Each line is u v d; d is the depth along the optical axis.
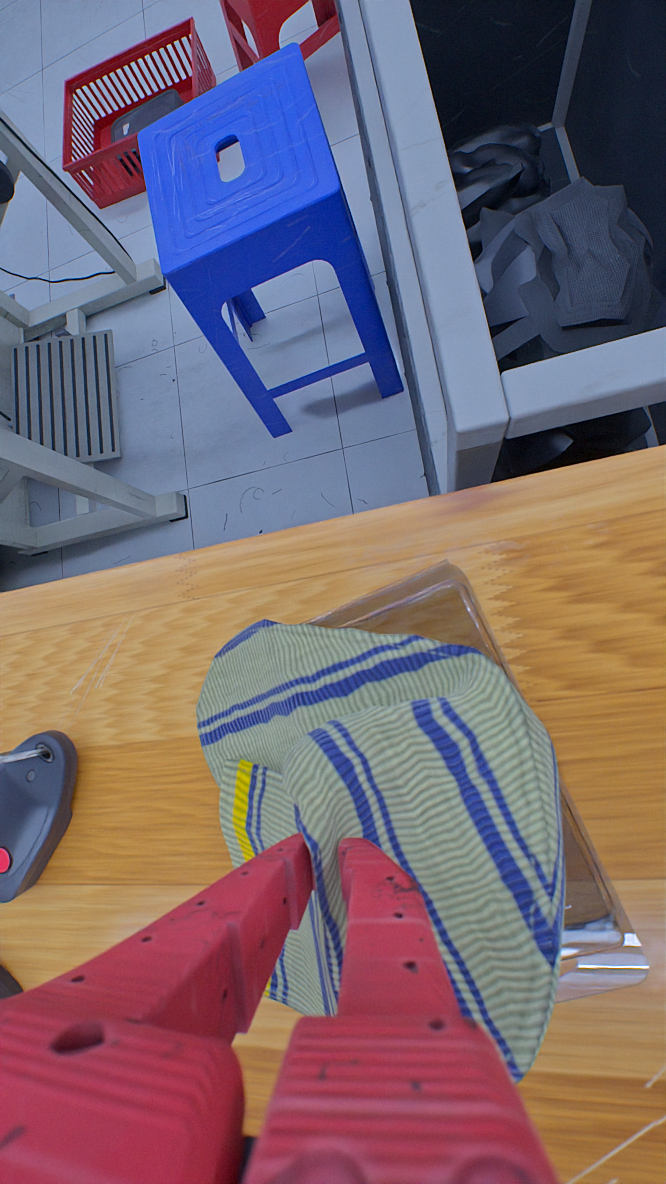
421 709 0.096
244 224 0.558
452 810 0.093
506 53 0.733
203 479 1.054
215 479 1.045
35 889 0.166
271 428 0.974
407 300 0.431
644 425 0.606
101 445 1.055
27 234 1.324
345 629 0.119
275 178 0.553
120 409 1.147
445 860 0.093
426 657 0.109
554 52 0.740
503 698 0.094
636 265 0.402
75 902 0.161
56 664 0.175
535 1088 0.117
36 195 1.335
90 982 0.055
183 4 1.262
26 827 0.153
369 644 0.115
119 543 1.099
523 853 0.086
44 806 0.153
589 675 0.125
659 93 0.565
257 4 0.852
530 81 0.777
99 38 1.344
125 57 1.130
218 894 0.074
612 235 0.410
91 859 0.161
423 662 0.110
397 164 0.188
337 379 0.989
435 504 0.142
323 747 0.101
